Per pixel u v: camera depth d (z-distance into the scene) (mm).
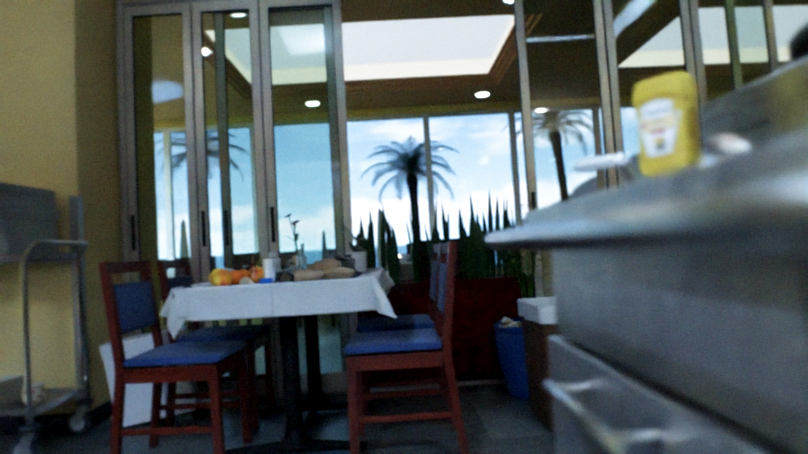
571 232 360
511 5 4927
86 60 3192
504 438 2519
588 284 610
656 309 451
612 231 292
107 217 3346
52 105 3052
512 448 2389
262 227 3541
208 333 2955
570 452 668
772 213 166
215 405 2282
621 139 3624
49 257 2685
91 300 3109
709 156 540
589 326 614
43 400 2646
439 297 2586
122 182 3523
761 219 171
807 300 283
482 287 3703
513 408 2971
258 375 3270
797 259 286
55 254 2736
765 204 170
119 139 3536
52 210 2867
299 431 2440
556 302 738
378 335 2586
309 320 3099
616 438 415
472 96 7915
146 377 2297
